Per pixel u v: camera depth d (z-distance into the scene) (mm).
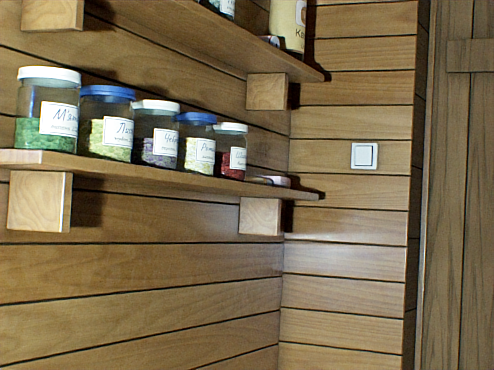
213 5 1635
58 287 1370
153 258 1648
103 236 1486
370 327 2181
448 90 2310
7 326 1258
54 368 1367
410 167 2171
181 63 1729
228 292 1972
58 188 1215
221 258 1931
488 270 2233
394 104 2200
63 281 1382
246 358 2080
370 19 2240
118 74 1514
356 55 2249
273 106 1997
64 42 1366
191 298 1801
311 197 2038
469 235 2260
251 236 2086
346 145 2242
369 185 2209
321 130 2274
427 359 2281
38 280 1322
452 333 2260
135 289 1591
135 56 1565
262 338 2170
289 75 2029
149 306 1639
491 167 2249
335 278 2230
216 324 1918
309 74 2004
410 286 2210
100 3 1432
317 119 2281
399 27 2207
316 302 2245
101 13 1460
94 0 1414
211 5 1635
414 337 2272
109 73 1488
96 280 1470
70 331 1404
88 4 1423
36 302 1323
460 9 2313
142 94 1592
